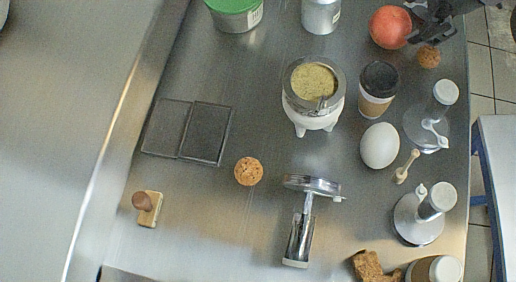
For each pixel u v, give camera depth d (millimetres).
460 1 588
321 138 716
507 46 1830
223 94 762
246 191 688
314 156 704
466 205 650
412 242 618
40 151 143
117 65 155
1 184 139
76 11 169
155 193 672
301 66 642
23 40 166
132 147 165
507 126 784
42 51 162
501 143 770
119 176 157
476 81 1761
